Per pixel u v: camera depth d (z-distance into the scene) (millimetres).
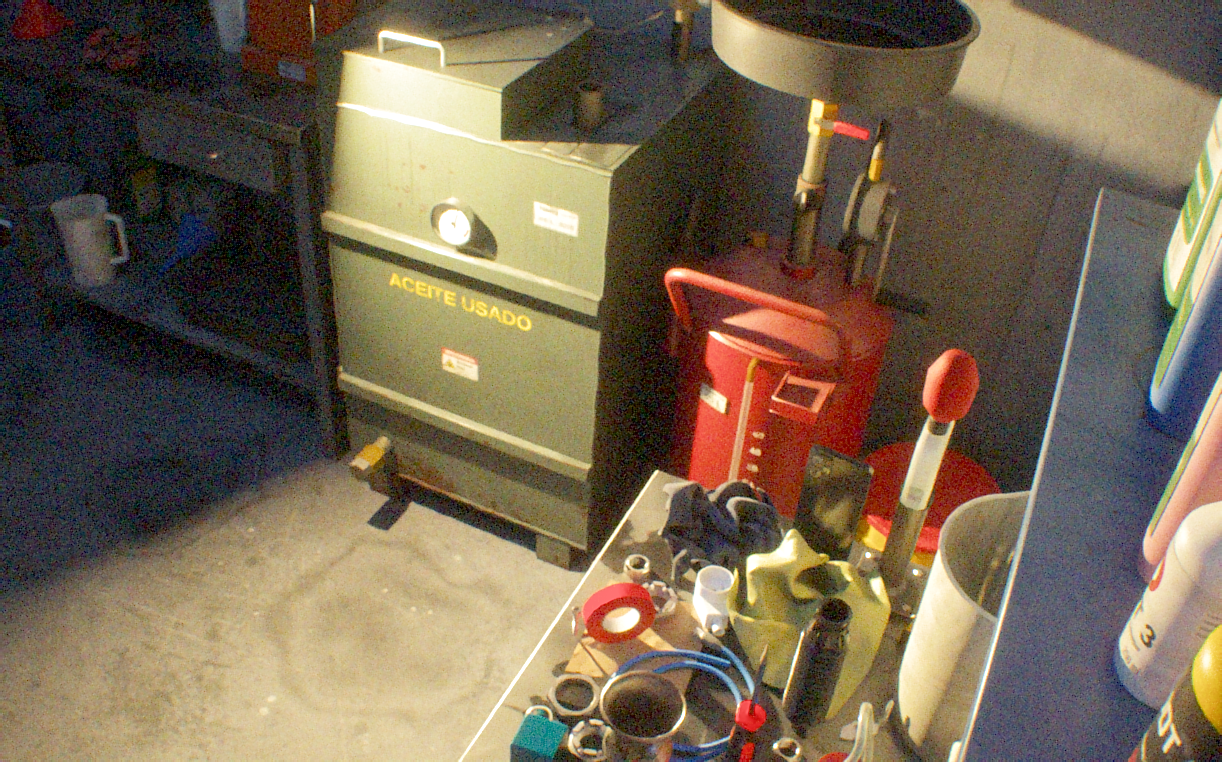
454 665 2258
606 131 1957
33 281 2884
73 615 2273
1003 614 578
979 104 2144
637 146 1919
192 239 2917
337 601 2365
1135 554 615
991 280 2346
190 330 2736
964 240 2323
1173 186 2051
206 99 2221
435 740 2116
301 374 2628
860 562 1323
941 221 2323
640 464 2577
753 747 1064
